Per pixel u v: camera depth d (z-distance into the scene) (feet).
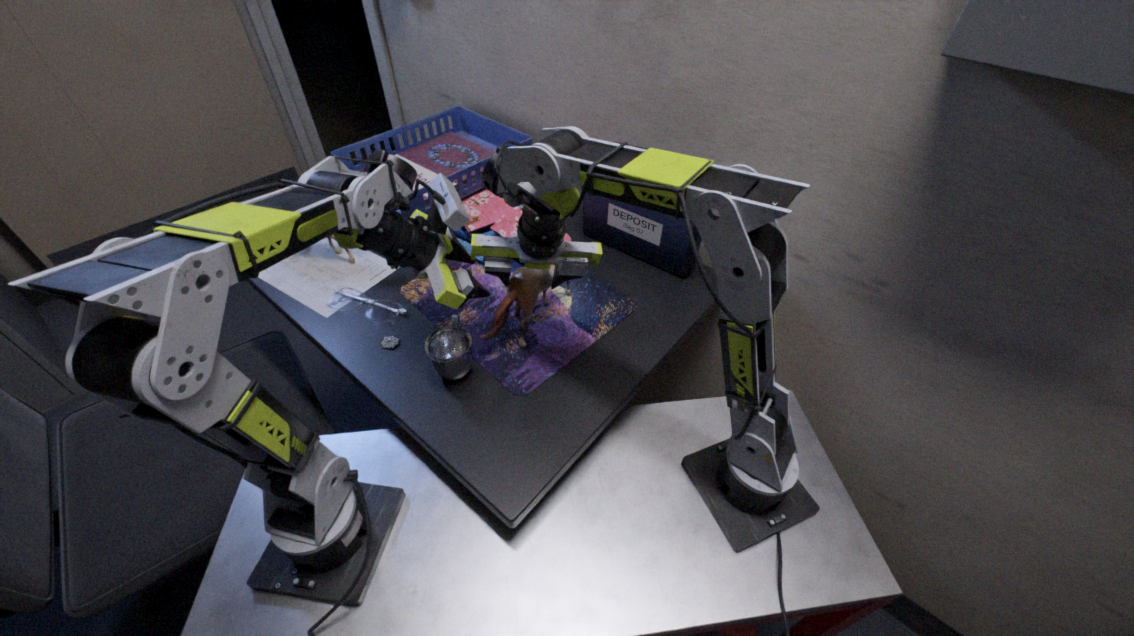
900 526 3.370
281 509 1.827
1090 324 2.080
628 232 3.136
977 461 2.746
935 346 2.557
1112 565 2.564
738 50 2.413
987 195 2.075
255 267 1.266
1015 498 2.716
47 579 2.446
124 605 3.740
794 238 2.748
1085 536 2.575
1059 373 2.253
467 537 2.104
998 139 1.955
